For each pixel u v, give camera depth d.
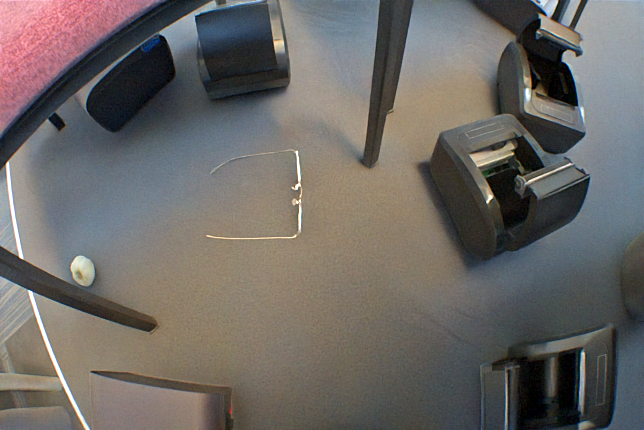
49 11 0.120
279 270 0.559
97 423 0.361
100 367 0.508
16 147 0.170
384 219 0.583
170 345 0.523
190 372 0.512
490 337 0.526
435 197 0.594
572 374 0.434
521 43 0.570
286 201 0.591
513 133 0.508
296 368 0.516
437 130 0.632
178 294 0.547
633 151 0.637
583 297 0.541
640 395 0.471
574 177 0.387
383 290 0.550
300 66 0.674
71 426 0.675
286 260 0.563
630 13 0.837
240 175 0.605
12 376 0.558
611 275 0.551
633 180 0.613
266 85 0.599
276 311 0.540
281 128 0.632
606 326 0.360
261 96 0.653
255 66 0.539
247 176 0.604
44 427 0.563
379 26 0.352
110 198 0.594
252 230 0.577
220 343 0.526
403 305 0.543
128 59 0.538
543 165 0.478
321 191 0.596
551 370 0.475
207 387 0.469
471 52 0.694
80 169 0.613
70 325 0.526
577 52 0.485
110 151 0.623
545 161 0.479
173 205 0.590
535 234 0.415
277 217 0.583
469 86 0.665
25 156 0.628
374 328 0.533
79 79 0.177
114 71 0.530
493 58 0.691
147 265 0.560
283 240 0.572
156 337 0.526
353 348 0.525
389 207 0.589
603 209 0.590
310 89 0.657
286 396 0.504
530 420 0.426
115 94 0.566
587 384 0.356
